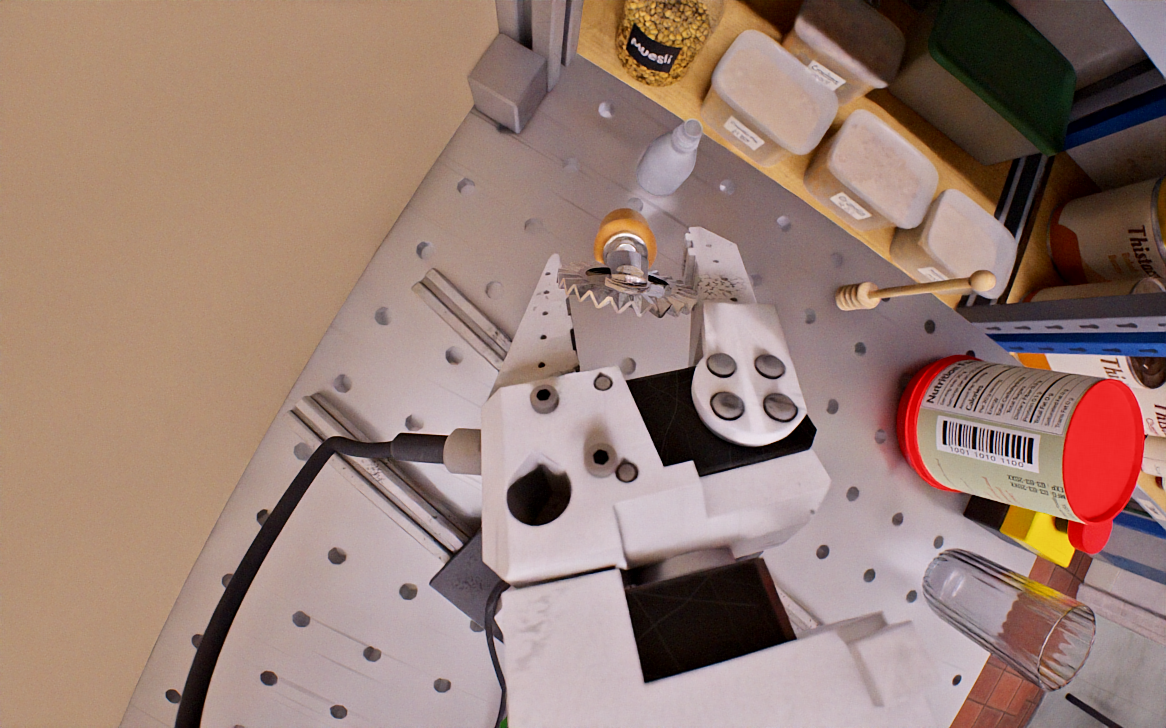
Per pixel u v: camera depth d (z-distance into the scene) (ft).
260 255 0.533
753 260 0.964
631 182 0.929
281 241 0.558
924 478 0.963
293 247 0.590
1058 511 0.675
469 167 0.879
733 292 0.362
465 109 0.857
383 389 0.841
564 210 0.905
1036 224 1.954
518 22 0.740
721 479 0.239
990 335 1.798
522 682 0.167
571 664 0.172
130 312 0.387
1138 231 1.540
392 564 0.831
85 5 0.223
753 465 0.243
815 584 0.964
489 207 0.883
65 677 0.501
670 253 0.936
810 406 0.974
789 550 0.956
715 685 0.165
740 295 0.358
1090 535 0.792
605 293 0.327
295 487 0.285
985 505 0.988
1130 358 1.408
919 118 1.860
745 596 0.198
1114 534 3.613
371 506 0.830
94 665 0.567
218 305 0.506
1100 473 0.673
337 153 0.567
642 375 0.918
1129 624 3.558
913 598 1.013
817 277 0.987
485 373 0.871
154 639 0.739
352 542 0.822
